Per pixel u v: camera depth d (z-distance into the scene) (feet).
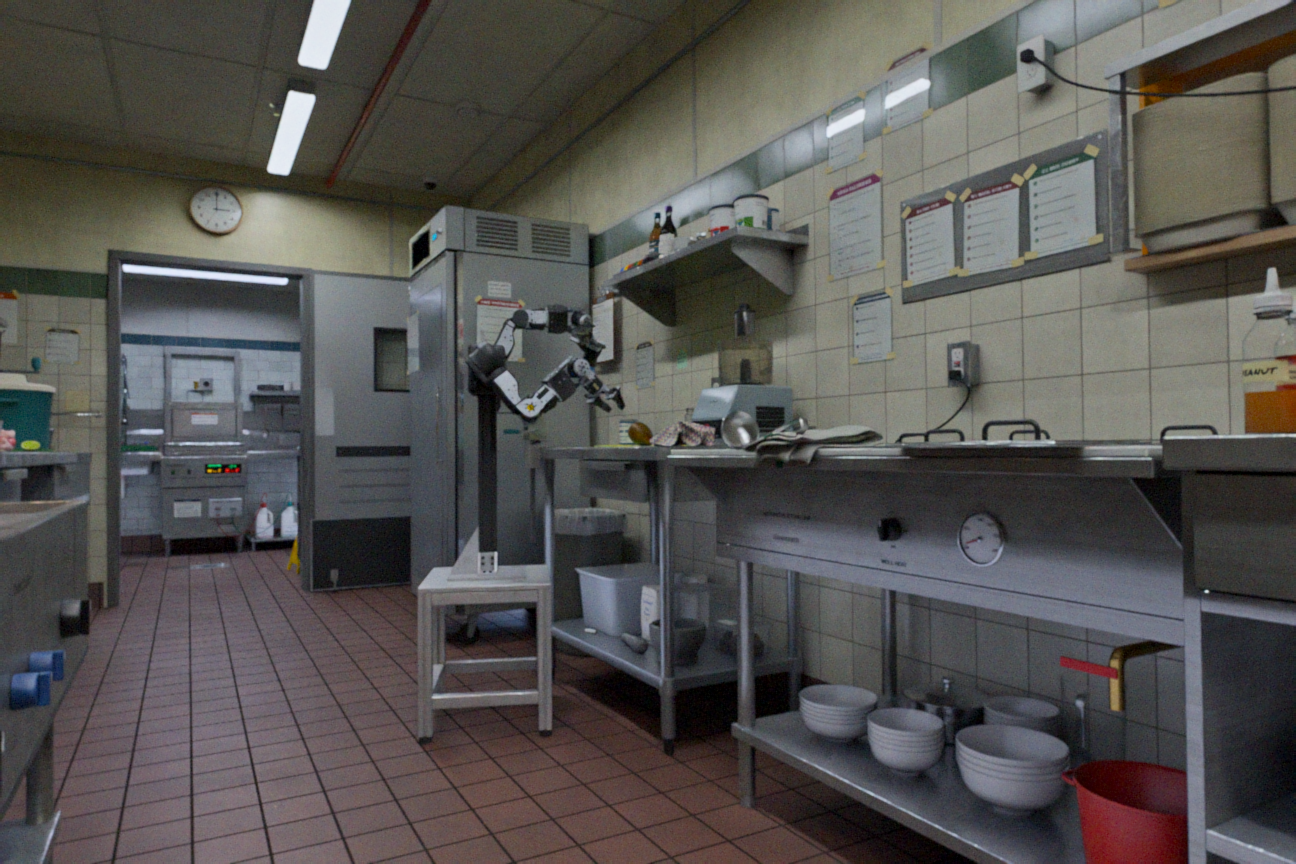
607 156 13.033
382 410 17.860
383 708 9.395
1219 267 5.298
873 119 7.974
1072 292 6.178
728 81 10.116
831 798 6.872
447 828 6.390
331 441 17.374
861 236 8.107
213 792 7.110
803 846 6.048
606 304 12.701
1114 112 5.431
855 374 8.185
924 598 7.416
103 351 15.822
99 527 15.731
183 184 16.535
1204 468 3.116
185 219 16.539
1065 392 6.226
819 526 5.698
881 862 5.804
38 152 15.393
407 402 18.105
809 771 5.936
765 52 9.468
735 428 6.177
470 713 9.187
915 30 7.515
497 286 12.557
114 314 15.888
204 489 23.714
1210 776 3.259
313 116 14.582
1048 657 6.347
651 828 6.358
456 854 5.976
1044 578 4.201
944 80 7.226
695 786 7.142
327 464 17.329
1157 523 3.712
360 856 5.960
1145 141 5.380
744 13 9.826
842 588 8.344
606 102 13.067
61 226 15.541
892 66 7.753
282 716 9.143
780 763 7.646
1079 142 6.110
